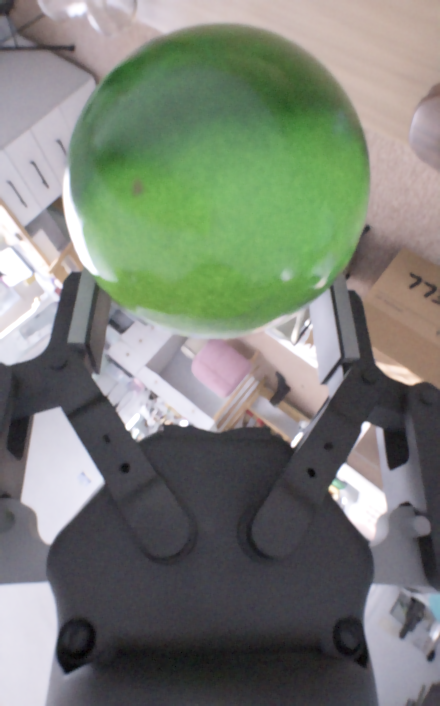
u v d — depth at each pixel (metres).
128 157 0.090
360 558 0.105
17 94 1.886
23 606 2.802
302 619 0.097
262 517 0.100
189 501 0.108
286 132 0.089
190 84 0.087
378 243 1.571
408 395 0.129
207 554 0.102
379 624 3.260
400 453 0.140
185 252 0.094
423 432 0.123
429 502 0.113
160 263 0.097
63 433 3.990
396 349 1.320
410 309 1.404
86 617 0.093
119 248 0.099
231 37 0.093
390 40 0.251
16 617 2.639
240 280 0.100
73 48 1.854
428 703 2.743
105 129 0.093
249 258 0.096
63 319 0.135
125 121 0.090
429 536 0.110
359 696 0.078
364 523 1.606
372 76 0.274
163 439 0.115
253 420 3.935
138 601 0.096
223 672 0.073
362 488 1.584
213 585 0.099
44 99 1.862
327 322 0.148
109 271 0.106
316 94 0.094
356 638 0.097
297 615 0.098
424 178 1.237
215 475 0.112
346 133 0.099
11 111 1.845
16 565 0.102
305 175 0.092
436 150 0.239
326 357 0.147
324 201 0.096
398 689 3.107
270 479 0.113
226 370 3.284
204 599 0.097
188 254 0.094
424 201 1.298
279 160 0.089
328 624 0.097
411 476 0.122
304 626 0.096
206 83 0.087
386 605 3.312
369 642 3.227
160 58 0.091
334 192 0.097
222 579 0.100
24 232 2.075
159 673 0.073
